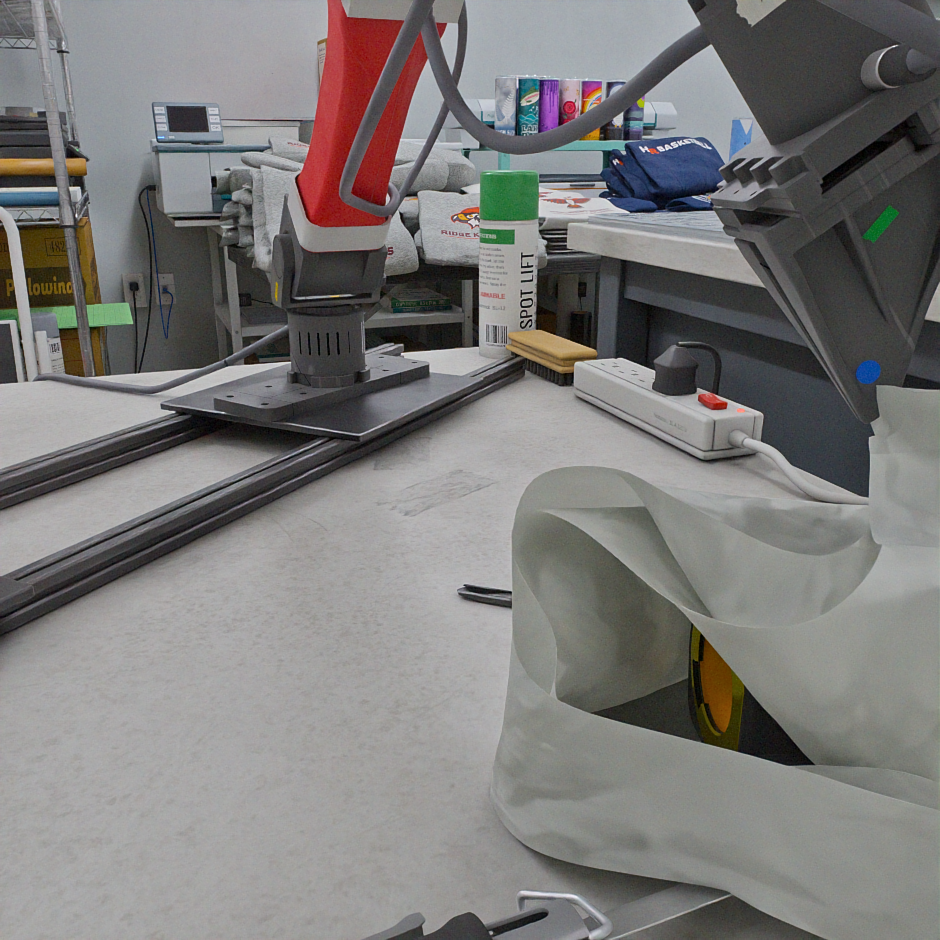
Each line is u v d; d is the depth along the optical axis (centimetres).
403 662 40.3
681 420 67.9
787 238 28.0
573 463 66.3
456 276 214.4
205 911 27.0
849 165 28.4
